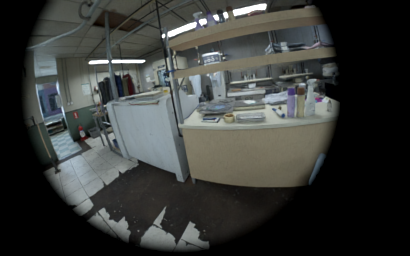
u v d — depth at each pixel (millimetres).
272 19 580
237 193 904
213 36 887
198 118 1173
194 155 1103
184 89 3309
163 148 1324
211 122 1004
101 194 1020
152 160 1504
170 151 1218
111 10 1590
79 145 2448
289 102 663
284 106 888
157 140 1348
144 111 1363
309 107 569
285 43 584
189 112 1541
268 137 723
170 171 1360
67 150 2121
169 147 1213
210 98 4087
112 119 1805
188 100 1551
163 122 1182
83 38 2114
